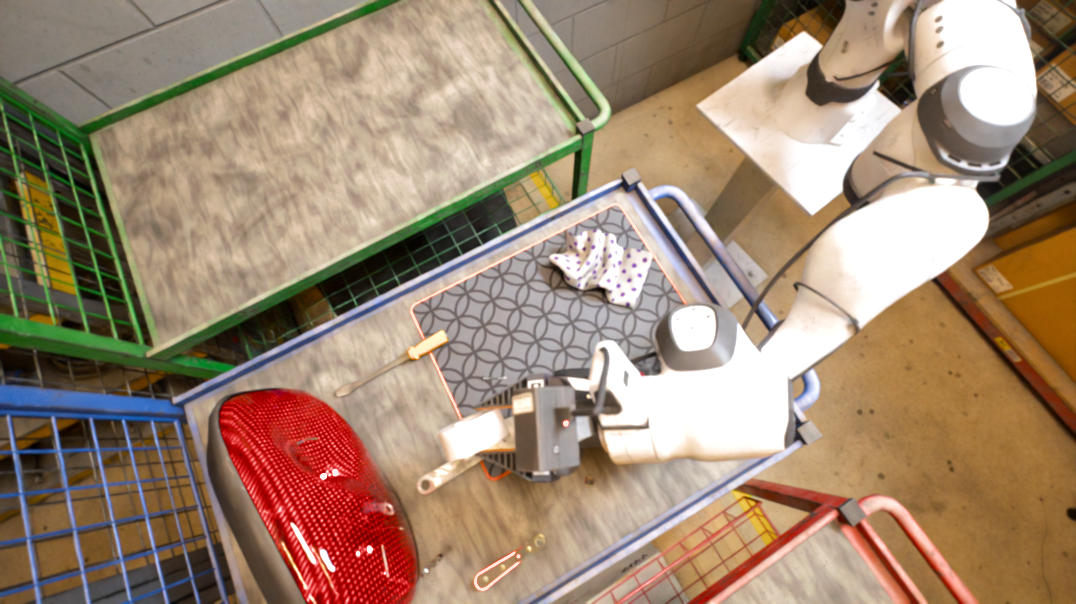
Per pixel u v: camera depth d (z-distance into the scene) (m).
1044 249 1.429
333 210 0.861
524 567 0.673
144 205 0.872
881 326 1.731
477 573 0.672
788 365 0.541
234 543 0.690
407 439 0.732
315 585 0.548
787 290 1.781
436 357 0.768
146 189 0.883
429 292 0.808
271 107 0.937
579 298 0.796
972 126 0.462
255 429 0.644
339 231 0.848
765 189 1.122
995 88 0.456
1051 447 1.589
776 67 0.998
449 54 0.971
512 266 0.816
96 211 1.135
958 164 0.479
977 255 1.684
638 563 1.172
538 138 0.903
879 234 0.484
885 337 1.717
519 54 0.971
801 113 0.897
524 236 0.840
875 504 0.709
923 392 1.653
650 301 0.792
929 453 1.590
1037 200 1.324
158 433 1.567
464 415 0.738
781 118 0.941
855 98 0.829
